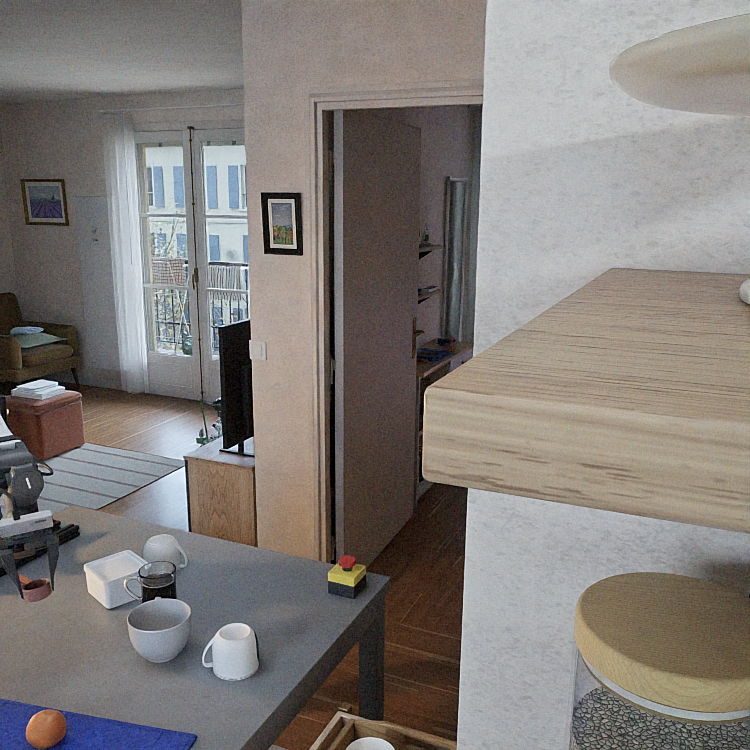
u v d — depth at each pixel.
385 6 2.626
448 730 2.515
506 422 0.156
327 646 1.555
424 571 3.585
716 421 0.140
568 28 0.418
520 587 0.505
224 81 5.298
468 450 0.161
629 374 0.175
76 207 6.436
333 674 2.807
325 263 2.945
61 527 2.091
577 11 0.415
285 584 1.801
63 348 6.559
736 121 0.395
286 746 2.434
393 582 3.480
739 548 0.442
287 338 3.082
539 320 0.248
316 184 2.868
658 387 0.163
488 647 0.525
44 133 6.533
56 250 6.766
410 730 1.341
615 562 0.474
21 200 6.809
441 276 5.074
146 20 3.404
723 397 0.155
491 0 0.432
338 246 2.995
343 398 3.138
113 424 5.792
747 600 0.384
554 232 0.446
